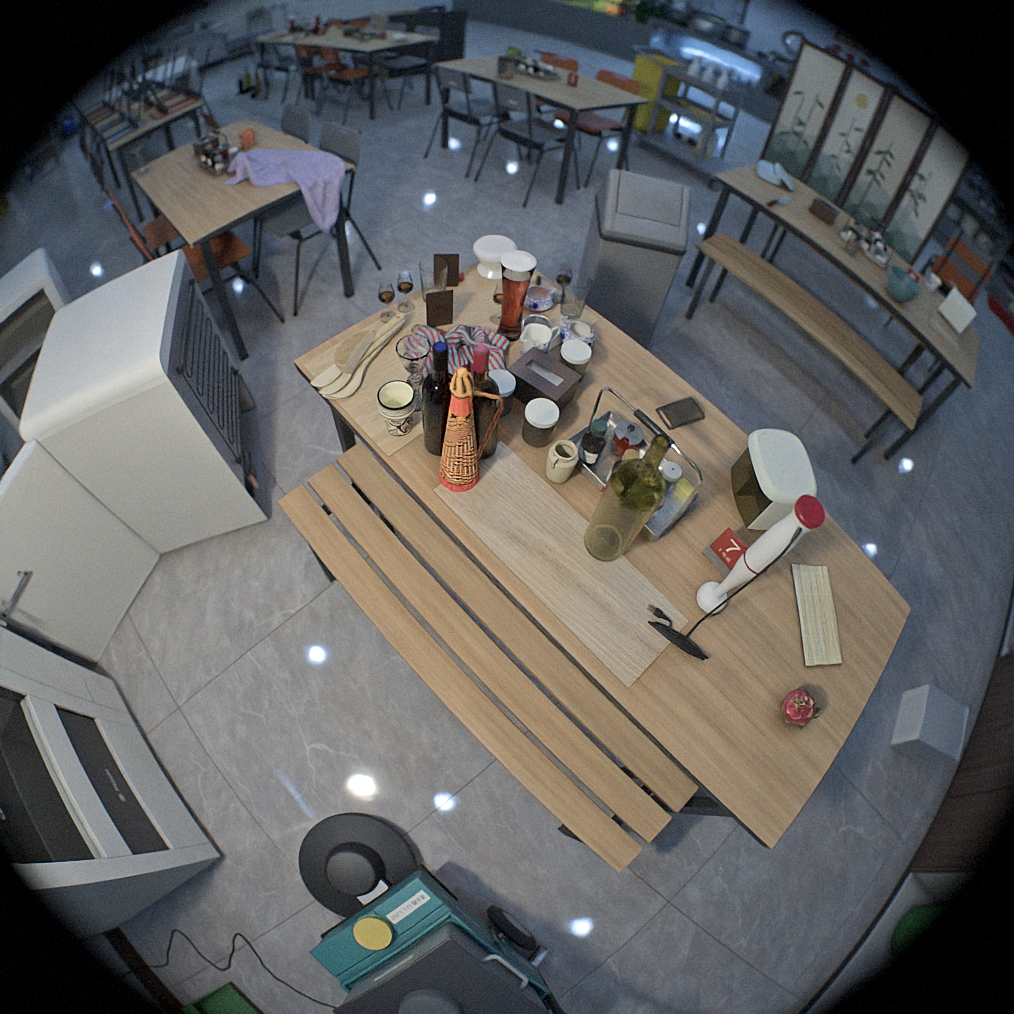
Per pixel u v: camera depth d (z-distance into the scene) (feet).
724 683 3.278
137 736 4.543
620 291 6.915
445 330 4.484
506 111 9.387
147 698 5.064
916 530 6.955
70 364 3.561
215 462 4.821
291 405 7.029
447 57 14.202
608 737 4.039
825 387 8.145
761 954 4.090
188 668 5.306
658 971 4.074
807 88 7.609
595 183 10.561
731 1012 3.689
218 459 4.802
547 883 4.609
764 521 3.695
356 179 10.051
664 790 3.846
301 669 5.470
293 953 3.935
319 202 5.977
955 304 5.585
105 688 4.551
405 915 3.315
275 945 3.949
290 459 6.639
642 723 3.137
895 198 8.125
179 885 4.087
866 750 5.323
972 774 4.416
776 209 6.507
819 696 3.248
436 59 14.118
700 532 3.781
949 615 6.281
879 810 4.915
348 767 5.042
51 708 3.165
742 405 7.675
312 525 4.685
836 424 7.761
